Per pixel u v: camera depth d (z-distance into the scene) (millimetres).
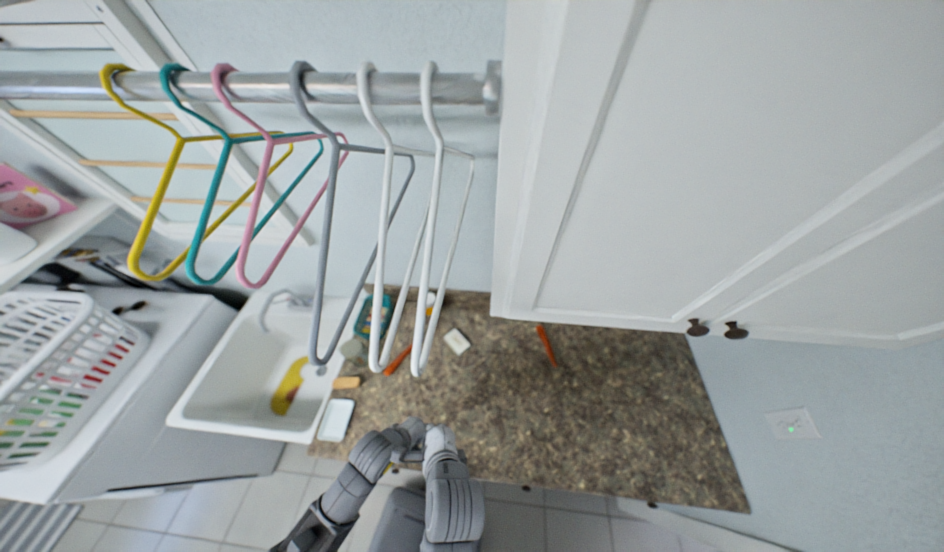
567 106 203
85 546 1396
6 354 875
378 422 890
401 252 909
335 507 432
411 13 400
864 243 283
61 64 507
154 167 671
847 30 160
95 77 248
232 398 1165
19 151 707
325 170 657
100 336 1004
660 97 198
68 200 784
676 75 186
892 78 176
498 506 1444
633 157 238
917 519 461
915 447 469
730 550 779
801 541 623
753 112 200
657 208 282
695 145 224
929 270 316
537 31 184
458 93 224
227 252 1024
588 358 995
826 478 586
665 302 434
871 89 182
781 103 194
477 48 427
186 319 1065
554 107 205
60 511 1475
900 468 484
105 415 865
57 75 251
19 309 891
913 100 184
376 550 1173
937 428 448
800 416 639
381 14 405
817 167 229
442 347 1035
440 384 955
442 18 402
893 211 256
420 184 662
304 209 780
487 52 430
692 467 796
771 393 713
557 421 877
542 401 913
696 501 751
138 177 733
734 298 392
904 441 482
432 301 993
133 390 911
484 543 1361
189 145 629
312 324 278
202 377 1048
